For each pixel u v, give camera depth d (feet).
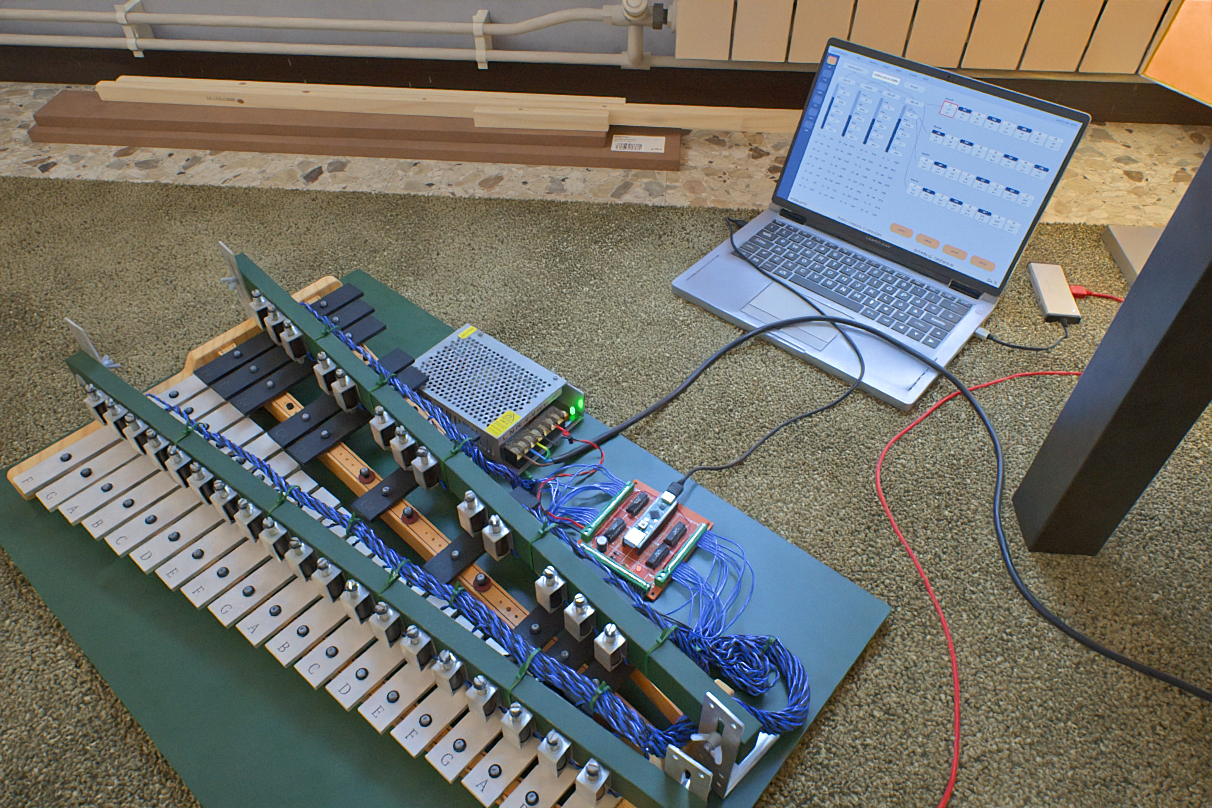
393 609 1.975
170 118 4.152
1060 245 3.504
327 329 2.577
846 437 2.760
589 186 3.914
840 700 2.131
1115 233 3.448
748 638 2.154
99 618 2.239
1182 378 1.917
